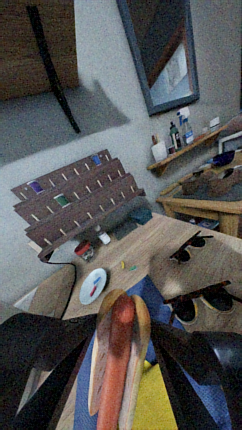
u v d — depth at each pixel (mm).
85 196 349
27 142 345
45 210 337
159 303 203
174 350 50
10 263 392
